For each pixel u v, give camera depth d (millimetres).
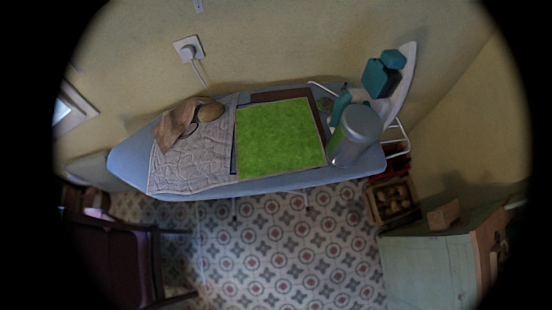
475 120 535
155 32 284
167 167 389
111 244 422
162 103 511
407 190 1187
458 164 680
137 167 387
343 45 445
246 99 492
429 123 885
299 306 862
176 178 376
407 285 611
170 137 419
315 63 502
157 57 350
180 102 535
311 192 1238
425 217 965
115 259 412
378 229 1099
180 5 251
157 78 412
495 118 413
